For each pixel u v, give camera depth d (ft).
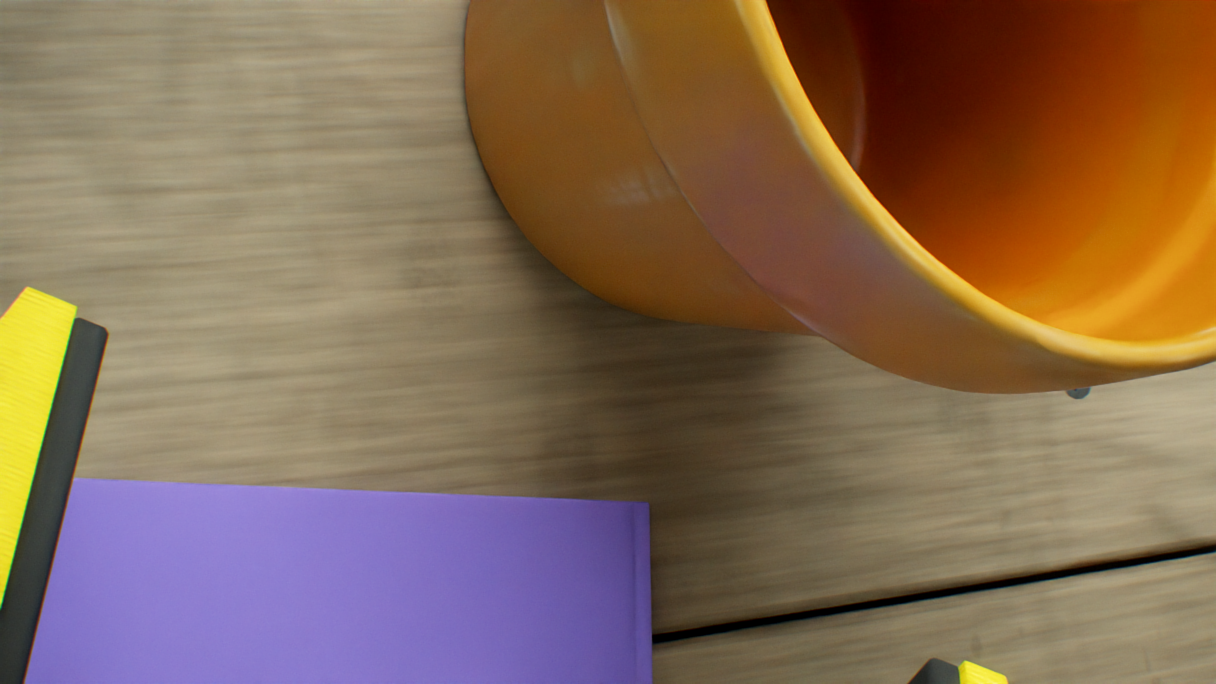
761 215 1.235
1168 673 1.809
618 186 1.398
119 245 1.445
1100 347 1.247
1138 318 1.383
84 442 1.419
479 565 1.496
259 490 1.431
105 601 1.375
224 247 1.479
